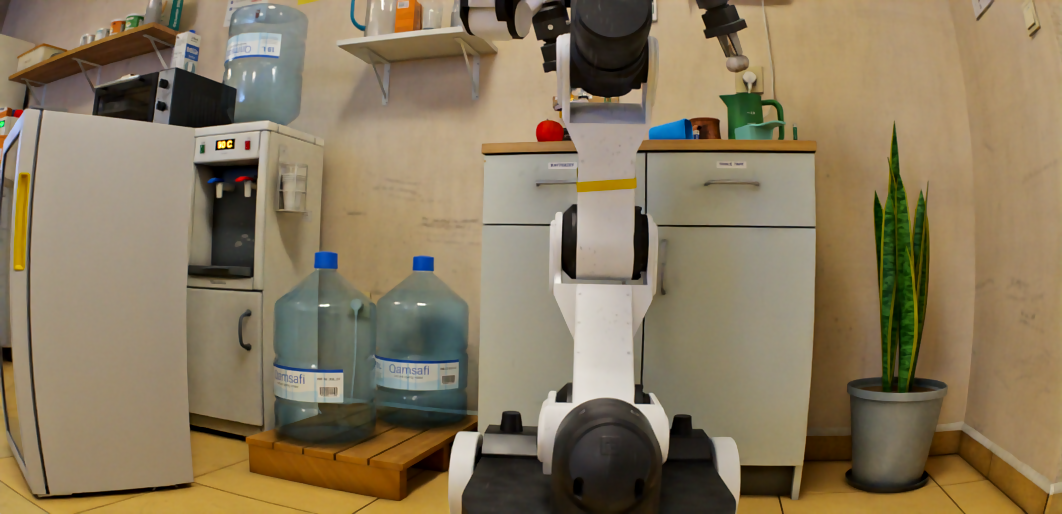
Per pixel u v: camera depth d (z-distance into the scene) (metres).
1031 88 1.189
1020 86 1.262
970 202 1.715
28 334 1.162
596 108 1.273
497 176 1.706
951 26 1.733
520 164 1.691
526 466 1.278
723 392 1.534
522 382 1.668
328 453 1.572
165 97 1.979
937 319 1.737
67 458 1.197
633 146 1.222
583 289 1.265
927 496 1.364
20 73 2.591
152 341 1.393
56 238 1.213
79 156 1.252
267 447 1.623
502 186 1.702
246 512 1.342
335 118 2.299
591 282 1.631
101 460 1.267
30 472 1.112
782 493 1.535
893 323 1.570
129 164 1.351
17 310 1.131
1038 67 1.120
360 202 2.257
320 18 2.340
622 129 1.218
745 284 1.531
